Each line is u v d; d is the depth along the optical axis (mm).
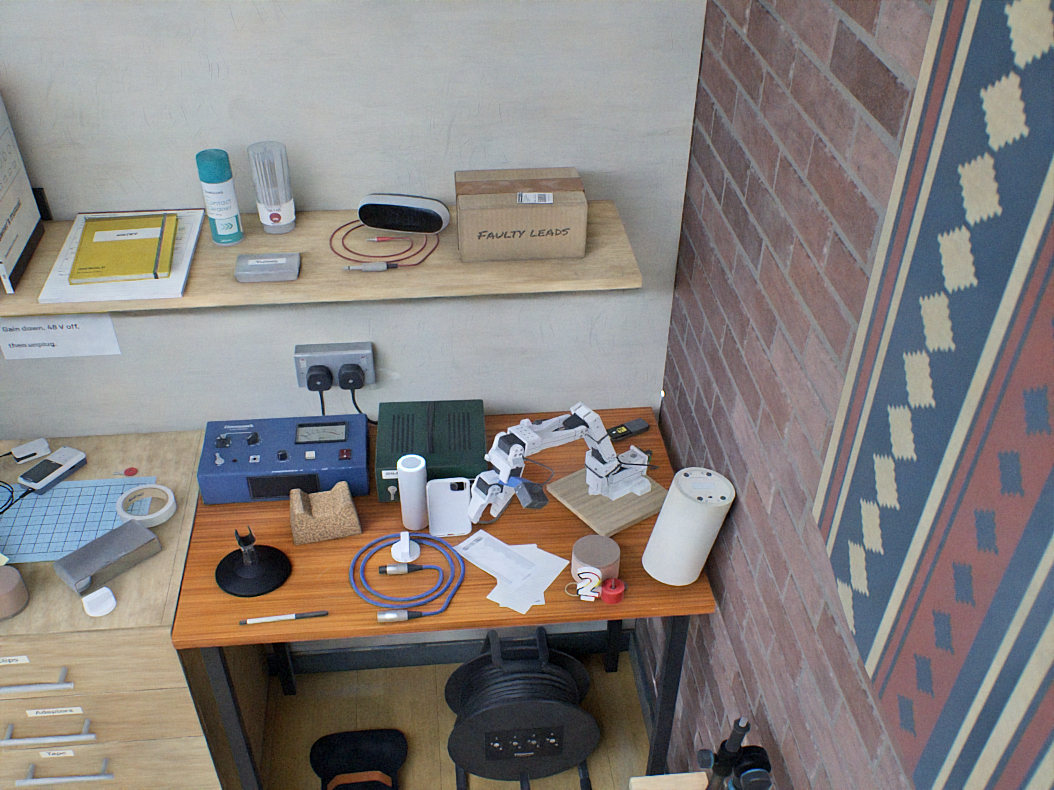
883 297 1102
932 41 958
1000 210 854
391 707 2754
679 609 1877
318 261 1807
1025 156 815
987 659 908
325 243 1855
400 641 2803
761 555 1688
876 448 1131
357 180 1935
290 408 2263
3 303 1699
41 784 2005
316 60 1787
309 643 2775
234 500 2063
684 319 2084
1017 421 849
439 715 2735
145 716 1970
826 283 1340
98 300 1705
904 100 1092
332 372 2161
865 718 1296
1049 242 792
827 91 1290
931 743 1030
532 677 2439
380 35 1769
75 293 1709
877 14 1142
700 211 1920
